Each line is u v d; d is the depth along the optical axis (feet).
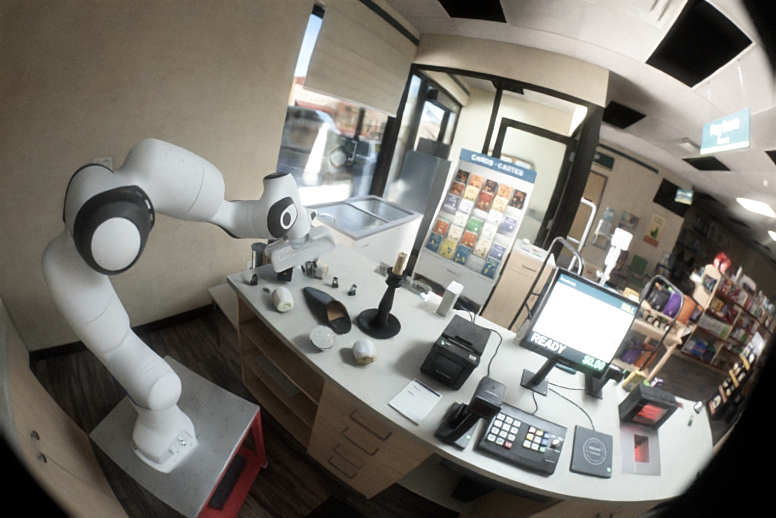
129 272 3.828
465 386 2.237
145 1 2.379
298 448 3.272
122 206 0.706
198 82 3.908
